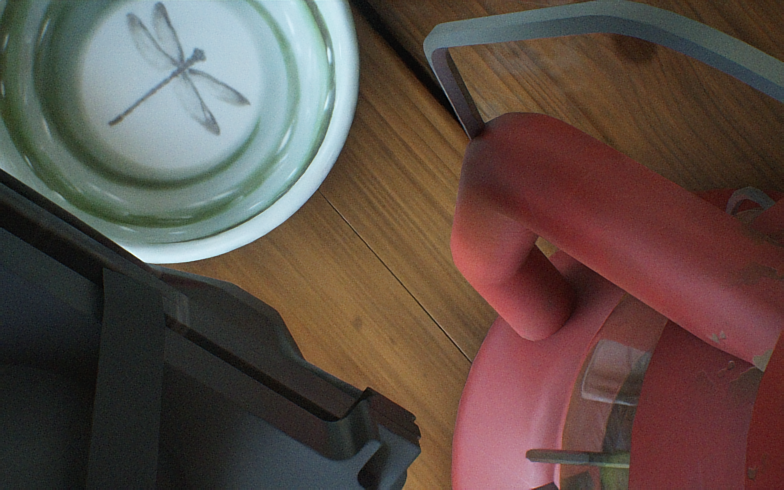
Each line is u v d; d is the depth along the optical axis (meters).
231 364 0.287
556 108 0.516
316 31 0.504
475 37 0.244
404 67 0.519
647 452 0.277
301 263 0.513
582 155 0.292
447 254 0.513
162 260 0.490
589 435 0.452
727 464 0.264
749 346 0.264
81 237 0.284
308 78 0.506
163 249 0.490
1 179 0.294
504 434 0.464
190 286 0.354
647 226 0.278
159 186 0.506
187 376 0.268
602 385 0.454
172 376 0.267
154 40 0.511
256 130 0.507
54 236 0.282
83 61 0.510
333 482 0.278
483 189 0.307
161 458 0.267
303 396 0.291
